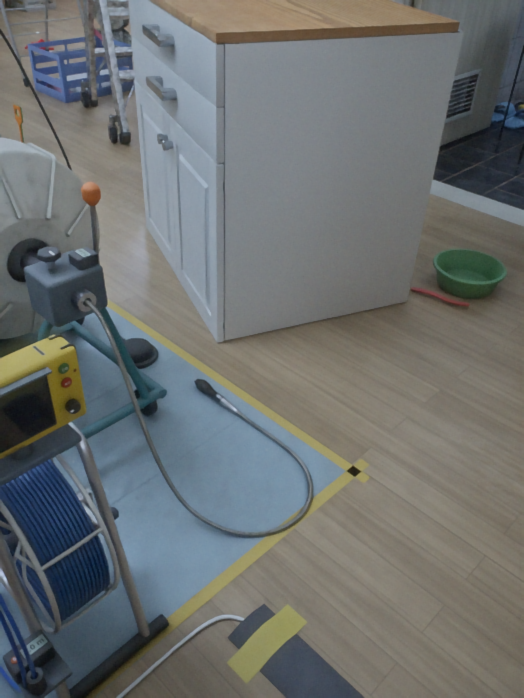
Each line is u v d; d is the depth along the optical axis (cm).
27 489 89.3
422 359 175.1
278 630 109.9
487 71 312.7
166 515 129.4
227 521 128.8
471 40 290.1
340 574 120.1
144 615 105.7
